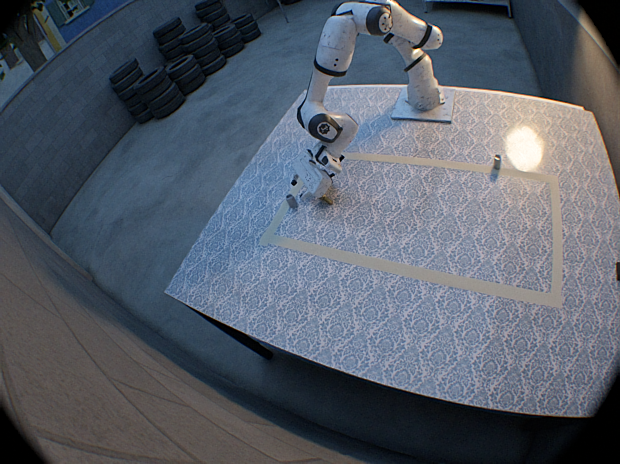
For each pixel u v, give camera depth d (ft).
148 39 16.878
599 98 2.798
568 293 2.051
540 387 1.717
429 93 3.997
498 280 2.465
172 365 3.084
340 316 2.856
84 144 15.064
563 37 4.036
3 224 2.615
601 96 2.699
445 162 3.522
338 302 2.952
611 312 1.684
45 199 13.390
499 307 2.316
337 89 5.381
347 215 3.558
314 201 3.864
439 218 3.105
